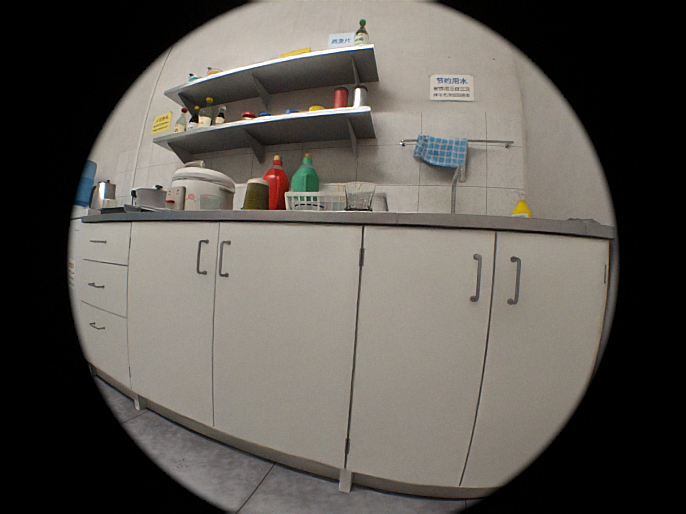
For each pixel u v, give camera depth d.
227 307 0.691
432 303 0.556
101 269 0.859
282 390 0.644
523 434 0.492
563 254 0.486
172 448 0.674
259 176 1.295
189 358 0.726
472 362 0.531
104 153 1.722
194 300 0.723
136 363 0.795
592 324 0.463
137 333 0.792
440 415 0.544
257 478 0.629
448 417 0.539
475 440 0.521
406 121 1.109
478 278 0.502
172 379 0.746
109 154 1.694
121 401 0.838
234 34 1.399
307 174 1.031
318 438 0.616
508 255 0.517
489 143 1.017
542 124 0.824
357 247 0.601
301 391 0.630
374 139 1.145
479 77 1.033
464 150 0.996
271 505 0.537
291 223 0.648
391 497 0.595
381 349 0.582
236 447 0.746
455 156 1.006
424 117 1.089
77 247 0.998
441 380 0.546
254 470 0.659
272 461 0.709
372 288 0.590
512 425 0.501
